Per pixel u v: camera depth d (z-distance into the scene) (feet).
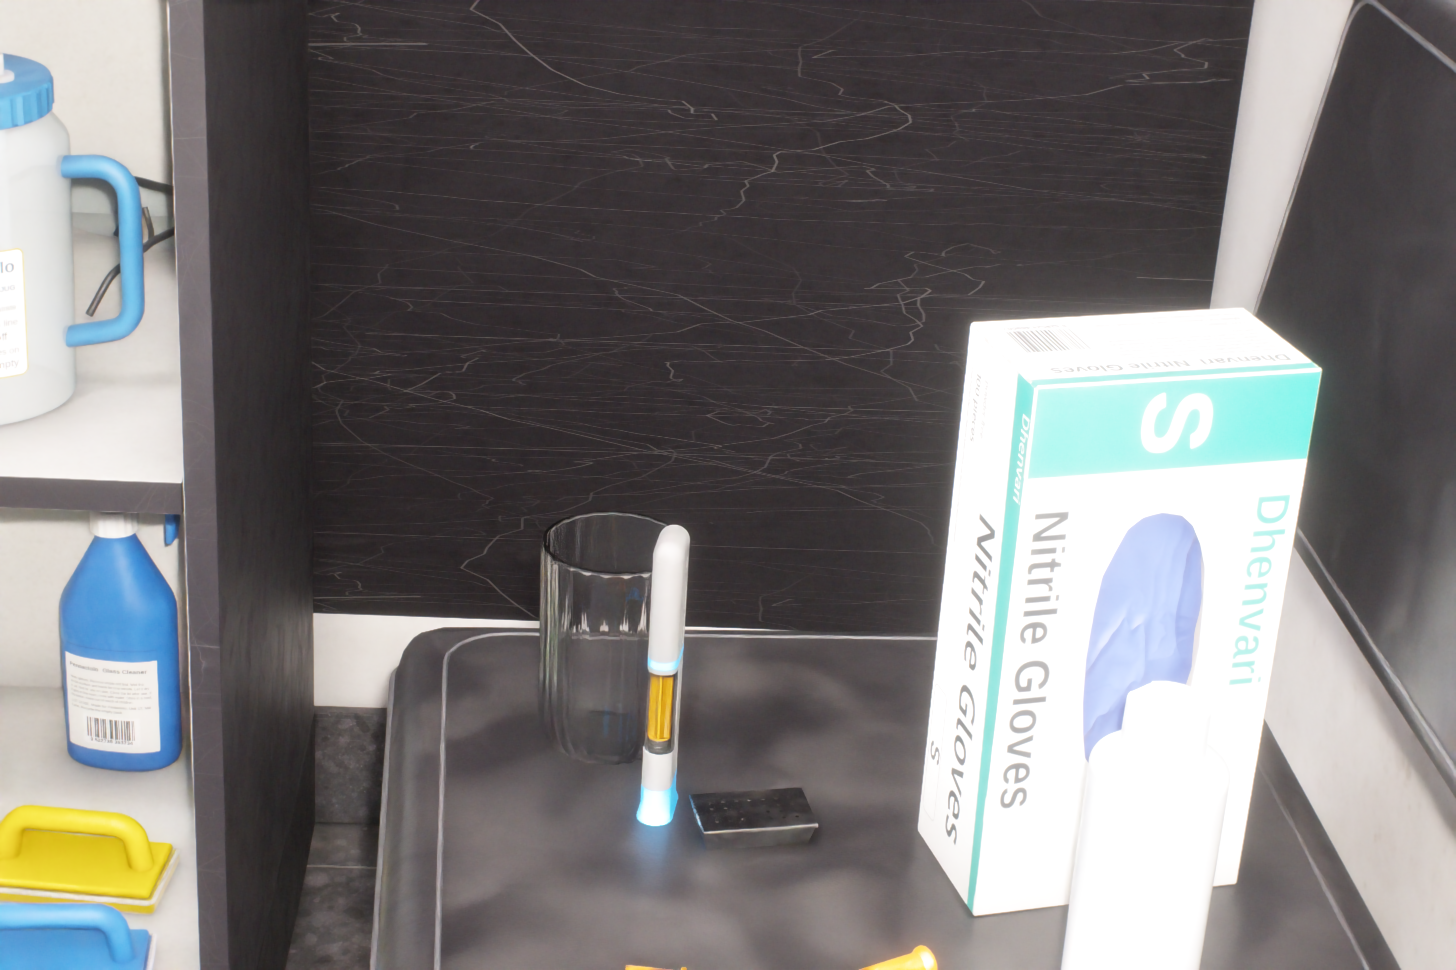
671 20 5.800
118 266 5.286
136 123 5.791
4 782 5.970
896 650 4.209
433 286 6.047
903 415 6.225
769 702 4.028
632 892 3.526
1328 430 3.682
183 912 5.540
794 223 6.011
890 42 5.838
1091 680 3.444
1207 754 3.002
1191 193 6.013
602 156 5.928
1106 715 3.472
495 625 6.428
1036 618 3.339
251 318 4.981
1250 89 5.832
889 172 5.967
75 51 5.718
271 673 5.531
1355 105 3.778
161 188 5.610
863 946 3.442
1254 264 5.736
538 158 5.925
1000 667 3.365
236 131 4.674
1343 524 3.577
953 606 3.513
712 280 6.064
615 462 6.252
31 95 4.598
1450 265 3.372
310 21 5.773
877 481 6.297
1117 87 5.900
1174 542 3.386
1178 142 5.960
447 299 6.062
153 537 6.223
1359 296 3.650
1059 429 3.228
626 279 6.056
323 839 6.544
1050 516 3.279
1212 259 6.083
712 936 3.443
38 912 5.210
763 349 6.141
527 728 3.912
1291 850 3.723
